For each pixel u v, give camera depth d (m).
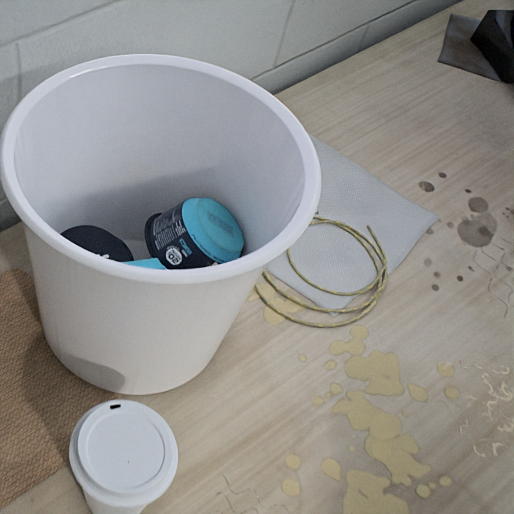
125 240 0.839
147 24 0.776
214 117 0.671
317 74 1.056
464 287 0.801
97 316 0.579
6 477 0.653
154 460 0.539
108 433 0.553
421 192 0.898
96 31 0.735
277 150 0.618
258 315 0.775
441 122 0.987
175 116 0.692
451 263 0.824
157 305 0.538
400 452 0.673
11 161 0.561
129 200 0.788
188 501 0.642
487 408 0.704
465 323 0.770
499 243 0.844
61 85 0.631
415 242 0.843
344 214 0.871
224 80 0.638
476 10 1.172
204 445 0.677
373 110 1.003
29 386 0.714
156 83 0.668
